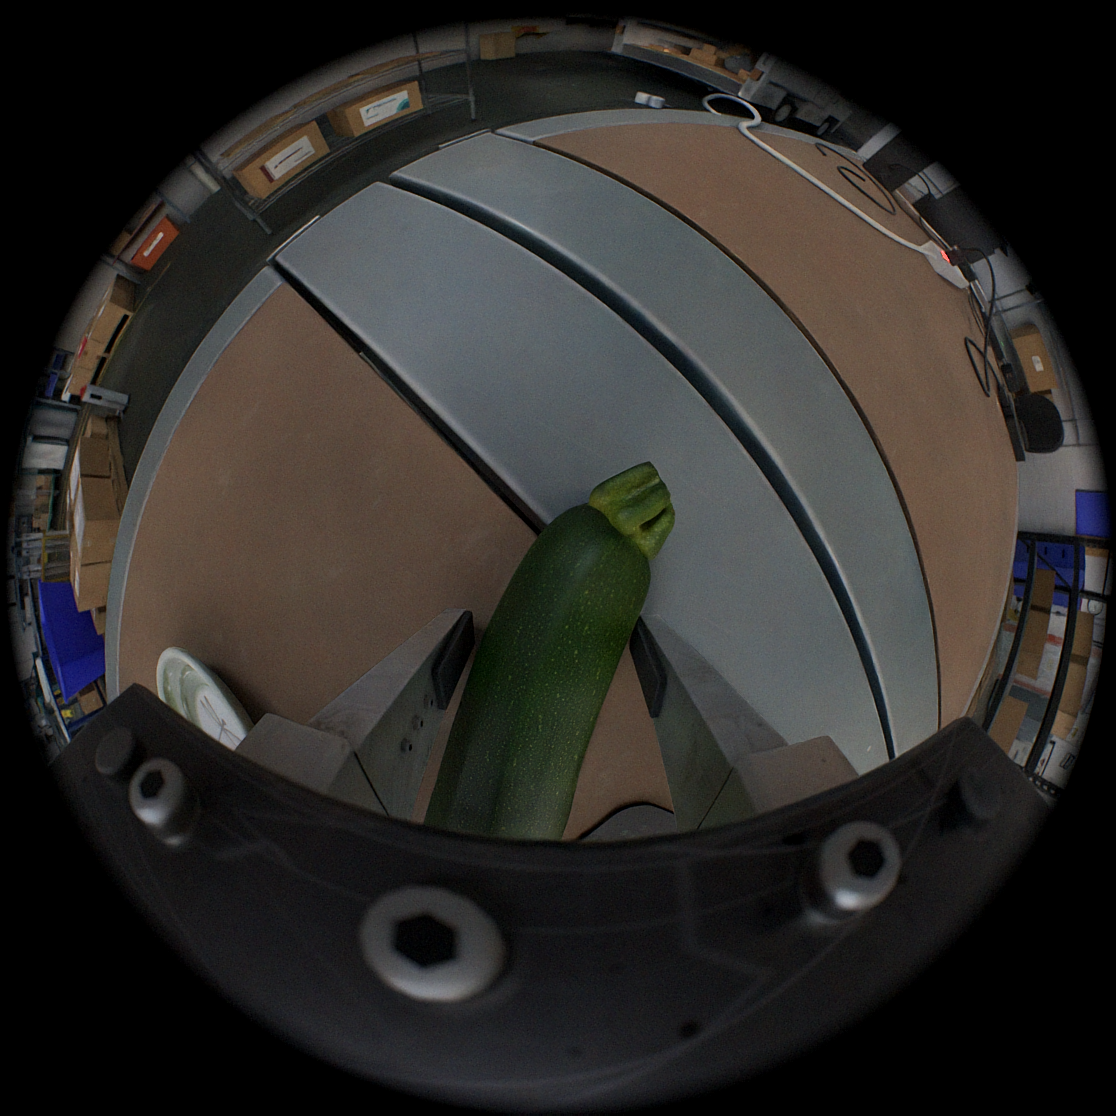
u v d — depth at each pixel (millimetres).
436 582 107
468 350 101
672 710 64
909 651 135
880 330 113
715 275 104
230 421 91
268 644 103
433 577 107
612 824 120
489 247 96
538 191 93
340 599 104
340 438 99
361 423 99
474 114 619
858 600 125
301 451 98
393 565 105
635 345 105
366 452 101
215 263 637
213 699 93
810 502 117
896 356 115
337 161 629
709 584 116
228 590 99
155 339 629
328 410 97
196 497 92
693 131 85
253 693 104
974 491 136
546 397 105
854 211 97
